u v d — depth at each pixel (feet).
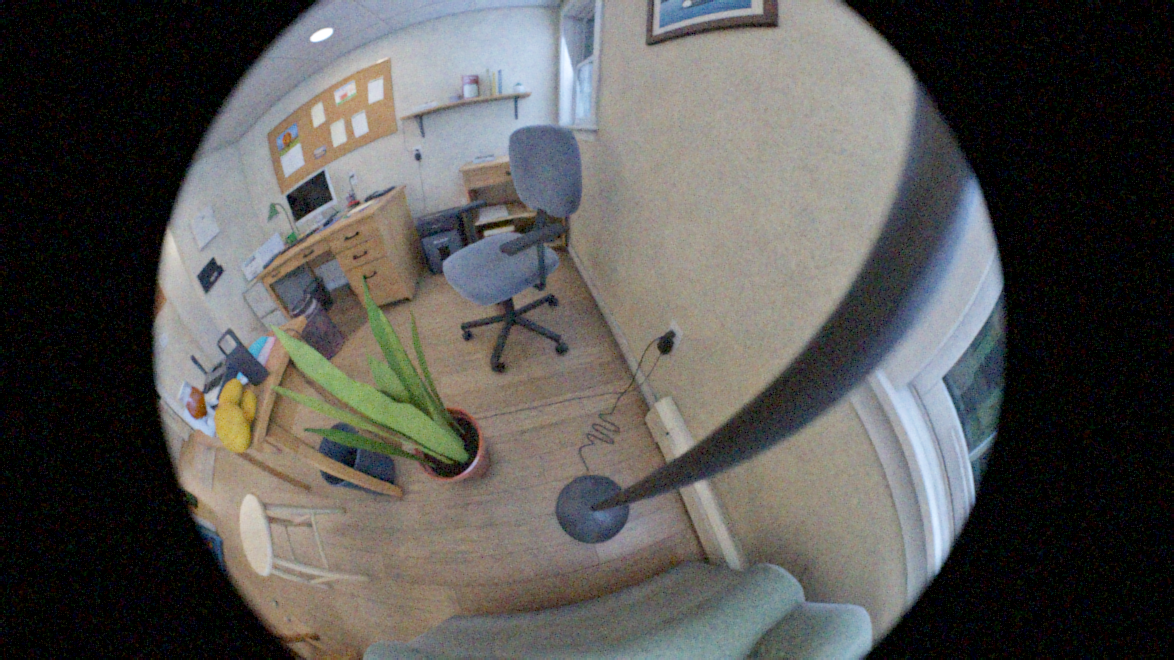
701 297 2.065
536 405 3.531
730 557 1.589
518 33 2.526
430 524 2.210
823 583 0.523
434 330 4.449
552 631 0.990
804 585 0.691
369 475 2.001
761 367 1.510
